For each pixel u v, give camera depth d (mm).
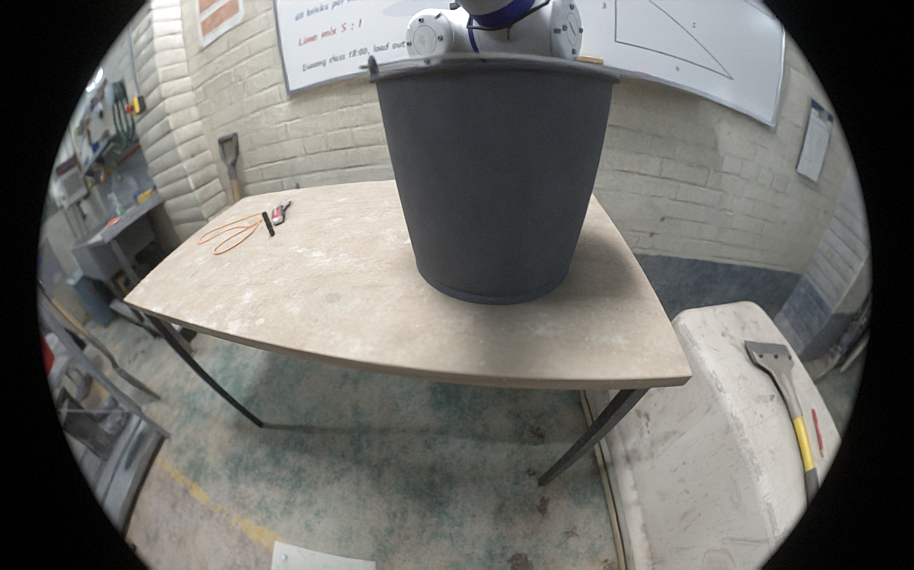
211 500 619
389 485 769
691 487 415
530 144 211
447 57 166
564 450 826
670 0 377
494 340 307
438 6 542
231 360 1170
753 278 903
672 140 674
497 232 274
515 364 280
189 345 1171
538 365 277
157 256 1503
